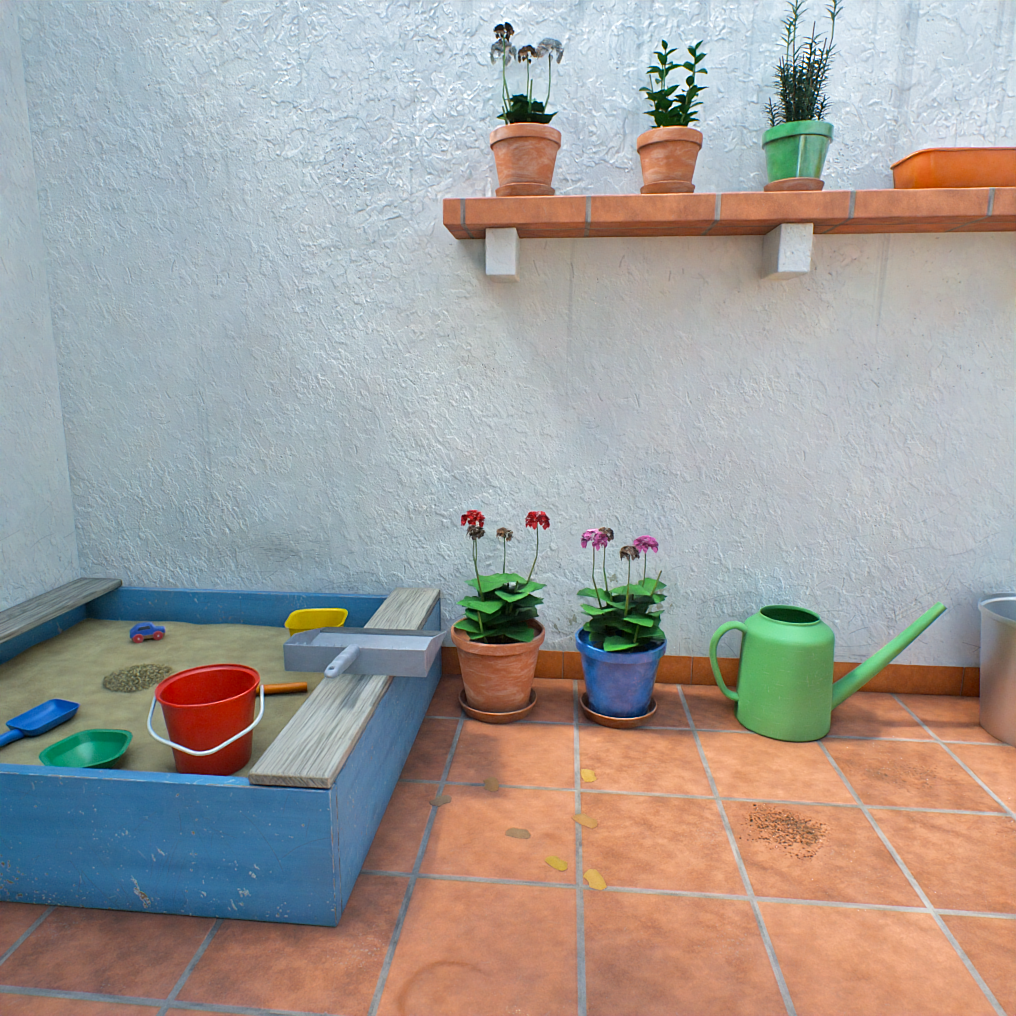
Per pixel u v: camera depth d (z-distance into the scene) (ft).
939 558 5.159
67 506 5.671
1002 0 4.479
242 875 3.092
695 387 5.096
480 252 5.061
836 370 4.984
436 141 4.950
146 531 5.706
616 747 4.589
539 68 4.802
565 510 5.353
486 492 5.384
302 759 3.092
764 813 3.910
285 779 2.983
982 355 4.877
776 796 4.066
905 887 3.353
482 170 4.957
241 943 3.016
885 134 4.680
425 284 5.139
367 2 4.826
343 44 4.890
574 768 4.346
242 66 4.978
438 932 3.077
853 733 4.775
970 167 4.257
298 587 5.673
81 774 3.090
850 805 3.984
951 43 4.548
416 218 5.059
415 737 4.682
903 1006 2.725
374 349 5.261
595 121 4.831
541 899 3.271
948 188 4.241
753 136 4.757
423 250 5.096
